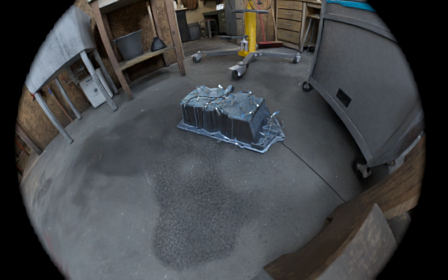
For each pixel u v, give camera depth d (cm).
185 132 56.6
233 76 82.3
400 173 9.1
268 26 154.7
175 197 39.0
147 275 22.7
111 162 49.4
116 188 41.2
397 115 15.5
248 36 93.9
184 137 54.8
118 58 86.5
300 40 140.3
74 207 34.0
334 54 38.3
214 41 216.9
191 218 34.7
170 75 104.9
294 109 61.6
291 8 110.2
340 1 17.5
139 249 27.9
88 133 67.3
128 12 63.1
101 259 22.8
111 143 57.4
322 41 42.6
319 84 56.7
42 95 46.1
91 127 71.4
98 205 36.2
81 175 45.3
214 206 36.7
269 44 149.7
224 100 46.2
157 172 45.1
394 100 15.6
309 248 19.3
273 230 30.5
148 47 101.5
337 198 32.2
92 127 71.1
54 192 37.2
